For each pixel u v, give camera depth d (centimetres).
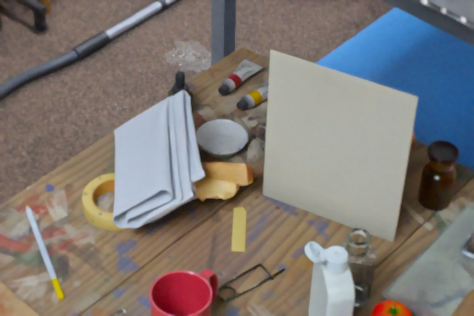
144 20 334.4
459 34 191.4
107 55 320.8
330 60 282.9
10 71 314.4
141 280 156.8
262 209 168.1
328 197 164.0
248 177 164.0
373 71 279.8
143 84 311.0
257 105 186.6
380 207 160.3
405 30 293.8
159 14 336.9
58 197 169.0
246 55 197.0
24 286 155.3
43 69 311.1
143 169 161.0
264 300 154.5
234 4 234.2
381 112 149.4
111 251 160.8
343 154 157.4
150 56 320.8
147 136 166.7
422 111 268.4
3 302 151.8
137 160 164.0
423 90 274.6
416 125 264.4
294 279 157.6
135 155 165.3
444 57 285.2
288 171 164.7
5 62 317.5
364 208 161.9
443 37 291.9
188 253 160.9
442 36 292.2
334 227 165.5
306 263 160.0
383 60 283.5
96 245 161.7
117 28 325.5
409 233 164.9
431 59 284.4
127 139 169.6
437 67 281.9
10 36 327.2
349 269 140.6
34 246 161.2
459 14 187.0
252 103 184.5
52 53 321.1
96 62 318.2
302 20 336.2
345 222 165.6
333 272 139.3
